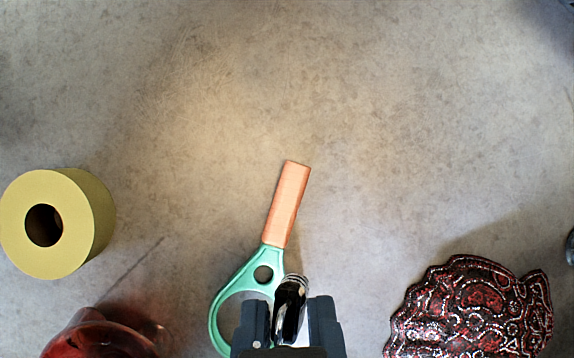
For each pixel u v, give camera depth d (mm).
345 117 393
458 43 401
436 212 403
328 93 391
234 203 386
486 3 402
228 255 387
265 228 379
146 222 380
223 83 382
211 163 383
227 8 380
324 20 388
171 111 379
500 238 410
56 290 373
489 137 406
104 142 374
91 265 376
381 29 393
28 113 366
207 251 385
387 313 402
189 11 377
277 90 387
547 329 390
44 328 373
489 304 379
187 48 378
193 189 383
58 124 369
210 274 386
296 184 376
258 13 383
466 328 377
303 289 227
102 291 378
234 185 386
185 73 379
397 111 397
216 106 382
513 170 410
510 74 406
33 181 311
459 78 402
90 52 370
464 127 403
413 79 398
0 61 362
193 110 381
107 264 377
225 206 386
